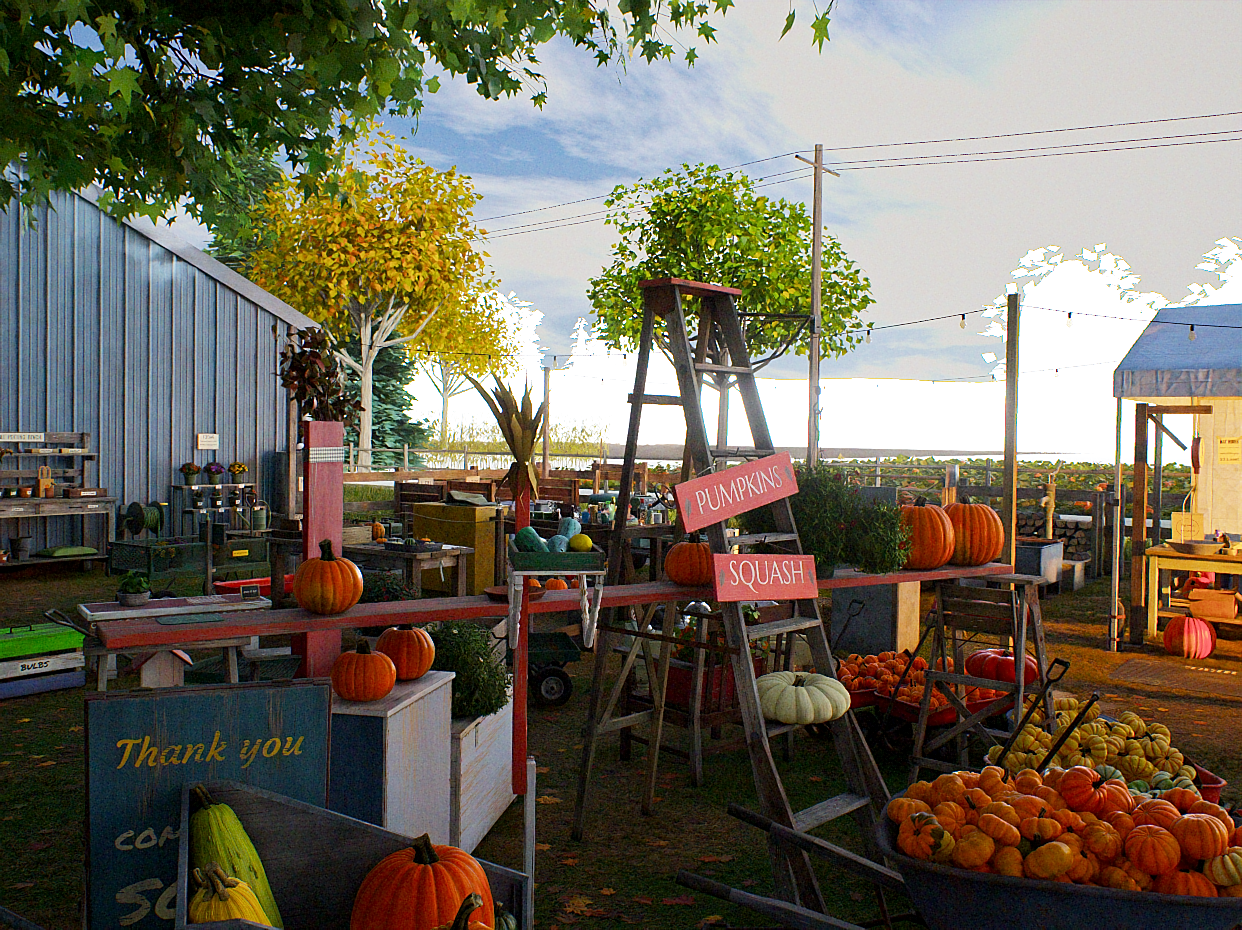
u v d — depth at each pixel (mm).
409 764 3730
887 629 8485
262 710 2696
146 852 2664
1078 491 14131
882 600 8506
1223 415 11582
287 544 8946
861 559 4490
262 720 2701
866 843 4225
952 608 5104
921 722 5110
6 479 12073
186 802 2515
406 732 3700
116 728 2583
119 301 13062
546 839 4601
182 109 4884
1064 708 5505
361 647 3662
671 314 4267
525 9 2482
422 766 3843
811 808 4066
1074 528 13936
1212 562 9343
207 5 4468
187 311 13774
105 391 12951
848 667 6157
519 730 3582
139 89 3135
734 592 3956
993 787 2974
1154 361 8855
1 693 6768
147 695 2611
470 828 4331
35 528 12339
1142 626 9182
